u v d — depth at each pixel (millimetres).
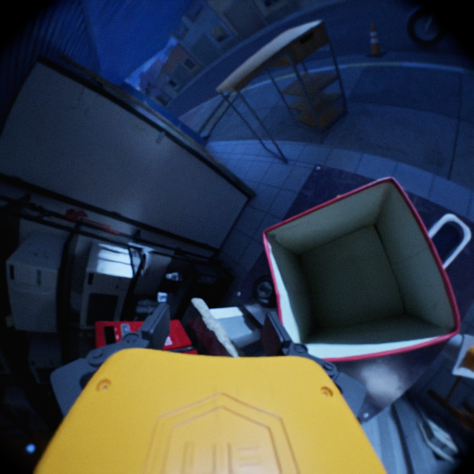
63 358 703
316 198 539
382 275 317
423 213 289
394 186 181
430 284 145
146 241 1125
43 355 619
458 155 465
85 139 628
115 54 756
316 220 301
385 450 167
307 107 1224
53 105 395
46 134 454
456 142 460
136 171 949
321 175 541
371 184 201
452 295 99
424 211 287
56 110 423
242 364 55
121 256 979
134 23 508
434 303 137
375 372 285
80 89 443
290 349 83
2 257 403
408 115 728
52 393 761
